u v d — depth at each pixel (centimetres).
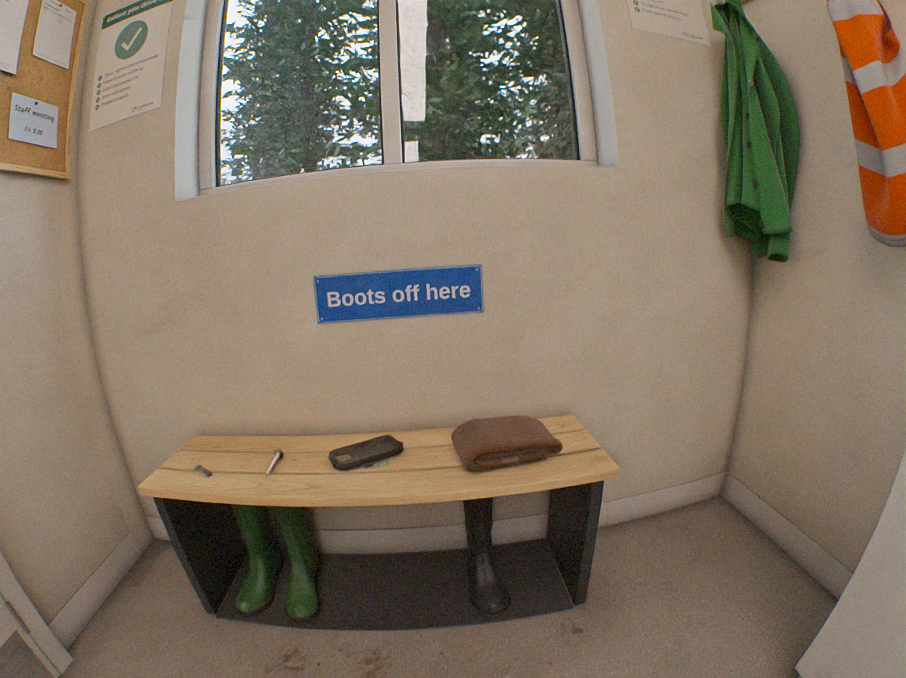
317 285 93.2
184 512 77.7
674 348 103.1
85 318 88.0
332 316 94.8
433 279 94.8
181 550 73.1
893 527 29.8
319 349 96.4
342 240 92.0
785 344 88.4
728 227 91.3
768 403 95.3
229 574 90.6
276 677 62.2
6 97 48.4
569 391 102.9
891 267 51.9
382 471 81.6
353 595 90.3
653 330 101.6
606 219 95.2
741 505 103.2
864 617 29.6
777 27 67.0
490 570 91.1
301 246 91.5
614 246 96.6
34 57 53.4
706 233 97.6
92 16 70.4
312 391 98.3
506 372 100.7
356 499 71.3
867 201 50.5
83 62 73.3
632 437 107.3
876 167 46.2
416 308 95.8
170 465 79.3
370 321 96.0
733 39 74.1
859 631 29.4
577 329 99.9
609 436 106.6
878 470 53.7
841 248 66.1
